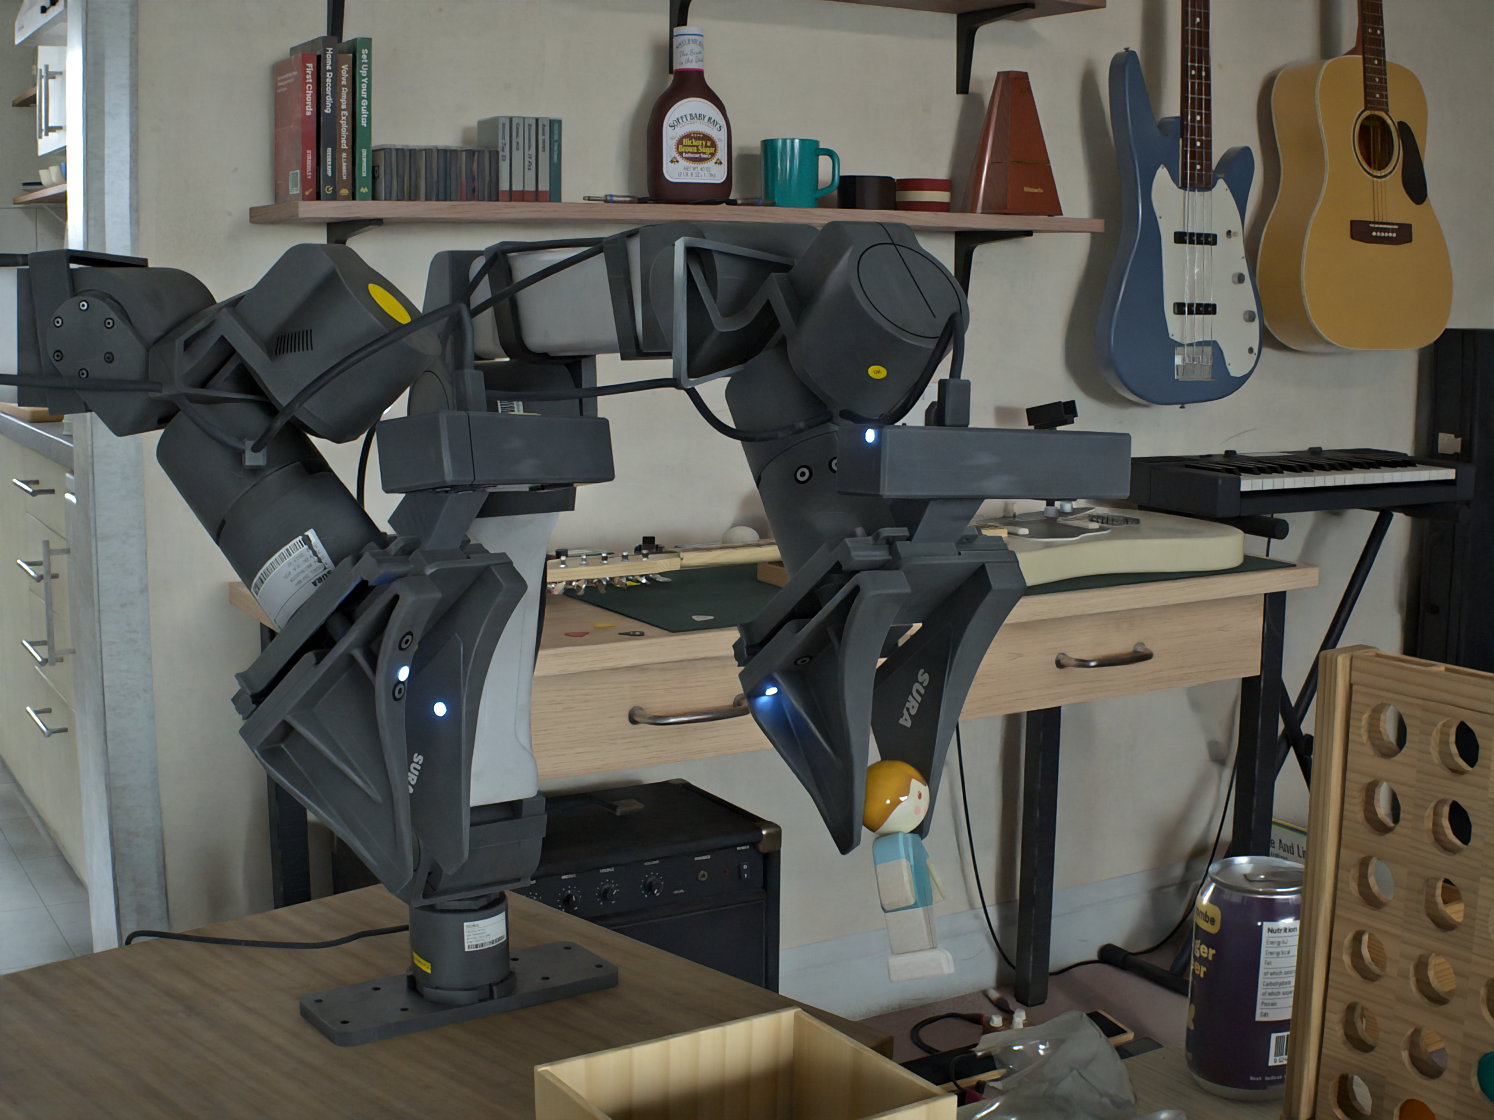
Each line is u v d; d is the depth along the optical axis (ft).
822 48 8.751
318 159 7.142
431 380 3.372
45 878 11.520
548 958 4.008
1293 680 10.985
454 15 7.806
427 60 7.775
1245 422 10.490
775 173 8.288
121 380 2.316
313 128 7.111
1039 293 9.605
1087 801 10.253
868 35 8.871
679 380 2.650
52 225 18.320
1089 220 8.837
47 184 16.994
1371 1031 8.790
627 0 8.206
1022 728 9.937
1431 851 2.308
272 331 2.415
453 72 7.842
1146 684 7.777
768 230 2.751
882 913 9.628
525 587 2.485
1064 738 10.100
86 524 7.405
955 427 2.266
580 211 7.495
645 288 2.817
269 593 2.392
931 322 2.462
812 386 2.538
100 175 7.101
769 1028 1.748
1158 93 9.848
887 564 2.437
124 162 7.136
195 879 7.736
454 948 3.731
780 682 2.535
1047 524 8.154
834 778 2.526
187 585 7.561
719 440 8.758
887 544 2.440
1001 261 9.453
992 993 9.816
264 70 7.422
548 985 3.852
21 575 11.321
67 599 9.910
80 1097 3.296
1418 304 10.241
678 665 6.612
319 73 7.082
